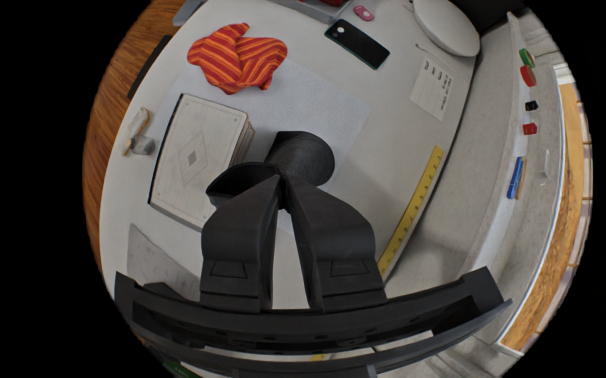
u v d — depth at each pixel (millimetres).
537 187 290
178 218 306
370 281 68
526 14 301
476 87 553
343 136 471
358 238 74
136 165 365
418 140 510
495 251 276
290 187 122
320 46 461
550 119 286
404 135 502
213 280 59
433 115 519
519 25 341
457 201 446
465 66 555
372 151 485
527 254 253
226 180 148
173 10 952
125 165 354
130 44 844
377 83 489
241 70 412
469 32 515
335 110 468
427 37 526
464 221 396
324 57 463
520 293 222
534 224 267
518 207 290
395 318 59
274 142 429
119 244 338
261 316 55
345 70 473
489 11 444
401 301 67
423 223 521
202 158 317
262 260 101
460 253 362
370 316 59
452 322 71
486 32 580
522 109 299
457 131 567
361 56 473
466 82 552
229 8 407
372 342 72
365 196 482
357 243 74
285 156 266
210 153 321
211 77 396
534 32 270
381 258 485
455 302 64
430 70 521
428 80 519
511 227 286
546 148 289
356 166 477
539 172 295
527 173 298
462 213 413
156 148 380
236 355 409
